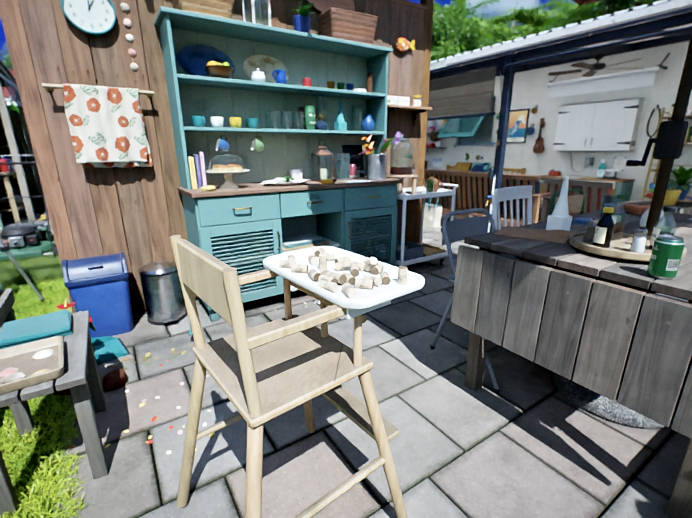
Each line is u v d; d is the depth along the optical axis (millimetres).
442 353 2041
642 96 5323
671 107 4942
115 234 2372
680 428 994
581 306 1167
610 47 4917
